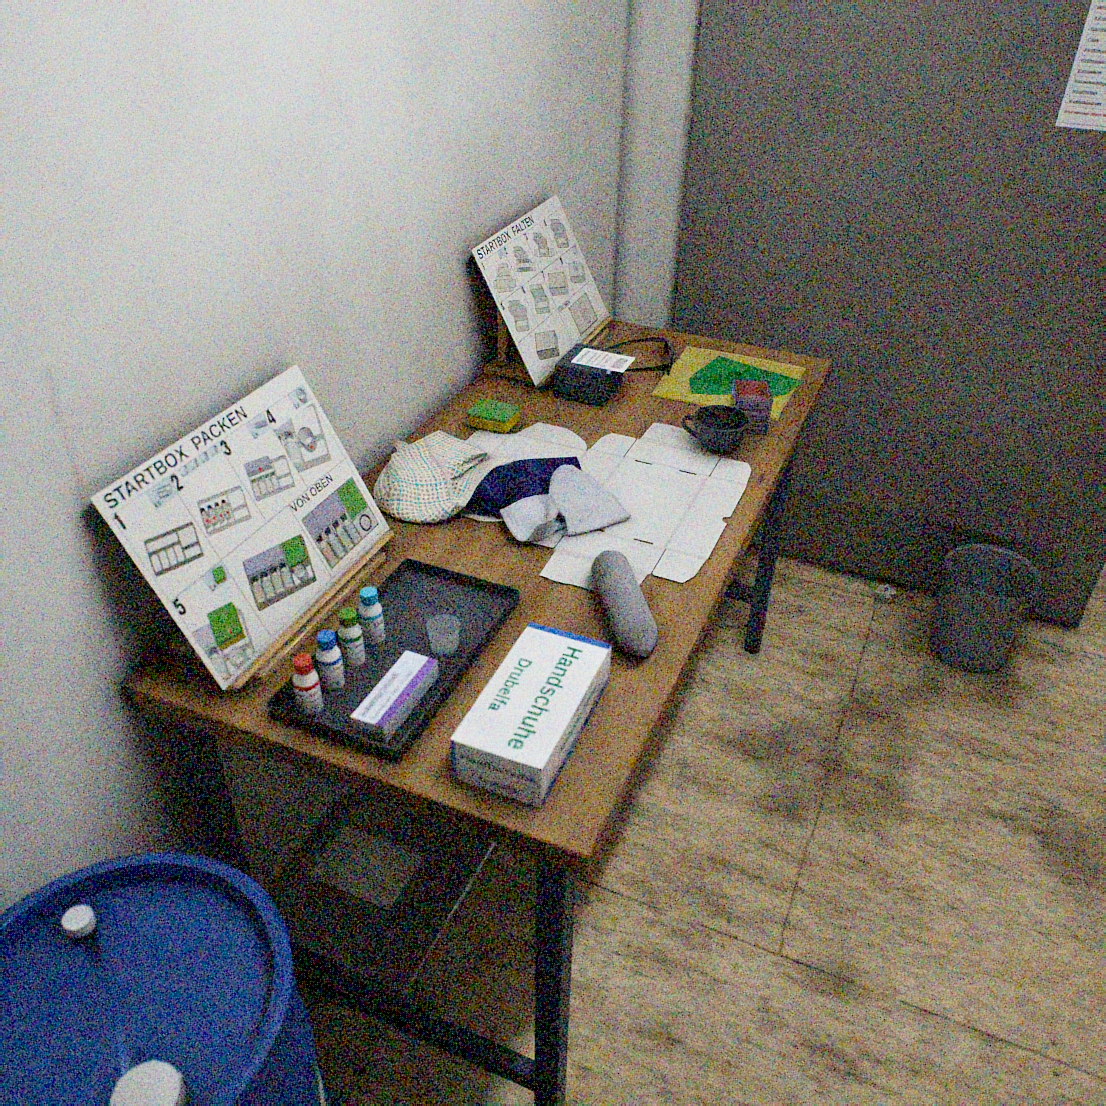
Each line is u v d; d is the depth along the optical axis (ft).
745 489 5.830
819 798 7.507
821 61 7.483
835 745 7.952
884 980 6.310
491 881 6.867
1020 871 6.998
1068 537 8.699
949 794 7.557
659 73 8.169
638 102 8.363
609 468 5.983
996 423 8.417
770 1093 5.729
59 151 3.496
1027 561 8.545
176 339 4.252
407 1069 5.811
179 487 4.278
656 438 6.293
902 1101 5.703
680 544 5.346
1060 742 8.014
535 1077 5.068
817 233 8.174
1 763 3.945
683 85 8.143
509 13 6.210
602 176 8.369
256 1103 3.573
